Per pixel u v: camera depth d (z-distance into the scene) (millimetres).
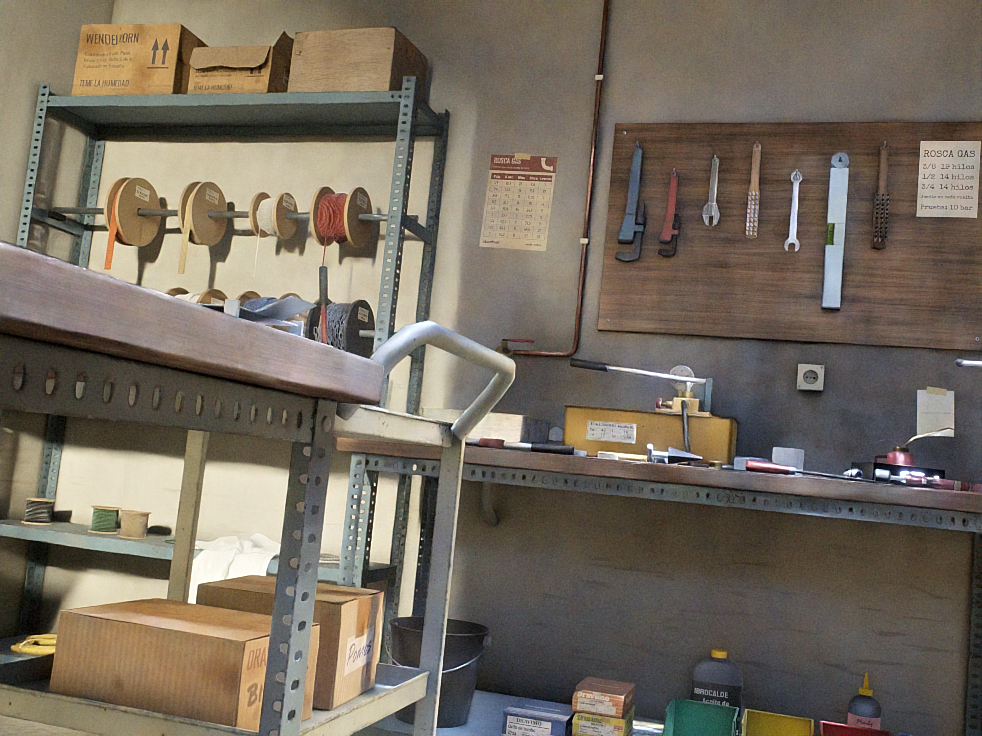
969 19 2824
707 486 2295
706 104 3002
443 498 1440
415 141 3253
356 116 3220
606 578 2910
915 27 2862
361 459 2533
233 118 3357
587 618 2911
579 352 3015
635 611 2875
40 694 1105
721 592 2817
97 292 568
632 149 3030
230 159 3438
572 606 2927
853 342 2785
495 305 3108
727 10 3020
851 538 2740
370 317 3103
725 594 2813
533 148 3137
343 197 3066
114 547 3032
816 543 2764
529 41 3186
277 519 3222
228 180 3430
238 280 3370
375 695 1238
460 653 2490
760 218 2898
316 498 903
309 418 886
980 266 2719
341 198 3063
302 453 934
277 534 3215
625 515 2917
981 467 2673
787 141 2904
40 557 3442
